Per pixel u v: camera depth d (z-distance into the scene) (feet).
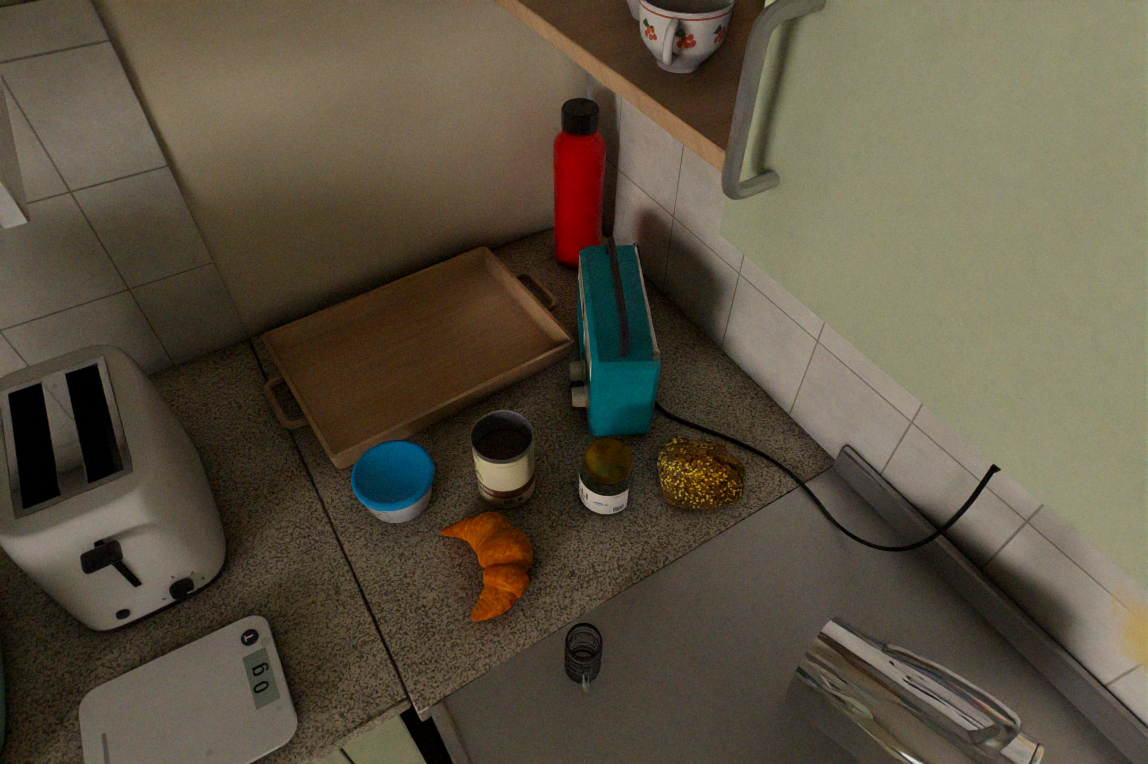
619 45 2.164
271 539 2.877
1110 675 2.369
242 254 3.306
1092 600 2.316
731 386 3.446
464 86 3.351
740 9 2.351
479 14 3.163
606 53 2.128
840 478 3.108
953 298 1.103
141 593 2.529
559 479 3.084
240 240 3.256
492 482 2.844
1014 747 1.991
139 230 2.969
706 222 3.297
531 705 2.475
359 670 2.544
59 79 2.490
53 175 2.672
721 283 3.383
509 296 3.815
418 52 3.128
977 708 1.914
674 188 3.409
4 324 2.926
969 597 2.723
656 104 1.940
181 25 2.595
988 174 0.978
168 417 2.771
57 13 2.371
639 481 3.083
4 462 2.357
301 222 3.360
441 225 3.807
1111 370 0.939
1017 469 1.125
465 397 3.248
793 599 2.742
